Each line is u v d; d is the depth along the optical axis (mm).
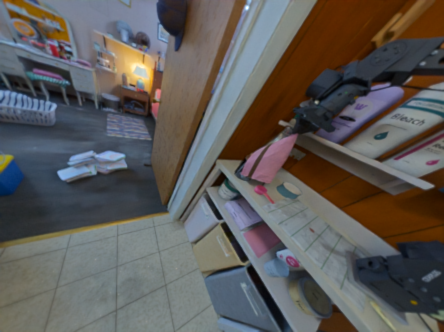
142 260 826
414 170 335
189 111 638
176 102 789
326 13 331
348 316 270
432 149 311
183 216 1087
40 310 562
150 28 2153
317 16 329
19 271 626
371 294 296
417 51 225
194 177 718
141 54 2352
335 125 446
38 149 1240
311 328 391
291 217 453
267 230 631
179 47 717
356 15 362
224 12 400
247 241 547
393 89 349
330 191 546
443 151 301
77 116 1982
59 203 926
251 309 505
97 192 1093
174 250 937
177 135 795
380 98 367
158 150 1265
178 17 607
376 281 293
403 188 392
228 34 413
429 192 367
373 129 377
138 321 628
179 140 769
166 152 1022
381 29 388
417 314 310
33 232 755
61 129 1600
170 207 1138
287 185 622
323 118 341
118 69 2393
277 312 526
